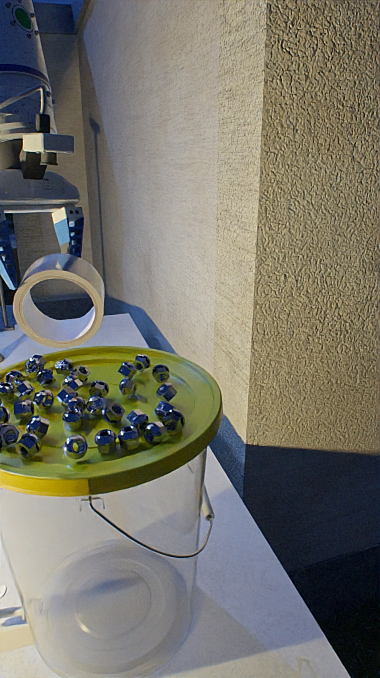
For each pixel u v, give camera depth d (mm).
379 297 1154
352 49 902
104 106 2638
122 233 2533
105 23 2335
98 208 3380
